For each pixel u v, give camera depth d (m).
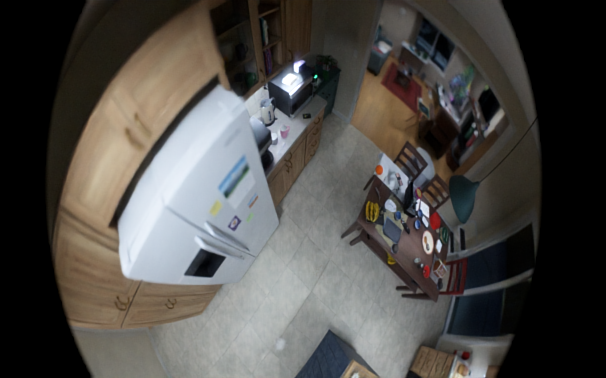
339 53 2.094
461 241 1.452
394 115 3.089
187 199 0.559
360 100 3.217
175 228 0.547
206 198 0.670
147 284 0.598
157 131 0.446
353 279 1.873
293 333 1.629
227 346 1.510
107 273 0.285
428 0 0.675
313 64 2.255
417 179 1.774
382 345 1.451
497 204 0.790
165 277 0.571
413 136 2.863
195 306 1.321
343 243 2.070
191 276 0.801
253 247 1.627
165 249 0.523
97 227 0.238
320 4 1.537
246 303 1.771
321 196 2.342
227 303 1.753
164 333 1.404
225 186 0.763
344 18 1.636
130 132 0.327
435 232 1.315
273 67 1.346
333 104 2.802
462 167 1.520
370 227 1.400
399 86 3.631
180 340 1.424
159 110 0.421
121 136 0.293
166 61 0.353
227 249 1.104
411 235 1.335
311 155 2.356
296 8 0.989
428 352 1.021
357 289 1.816
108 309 0.266
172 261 0.592
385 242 1.333
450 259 1.760
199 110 0.631
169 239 0.531
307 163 2.562
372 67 3.570
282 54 1.240
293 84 1.490
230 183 0.790
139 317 0.545
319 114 1.861
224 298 1.777
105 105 0.187
